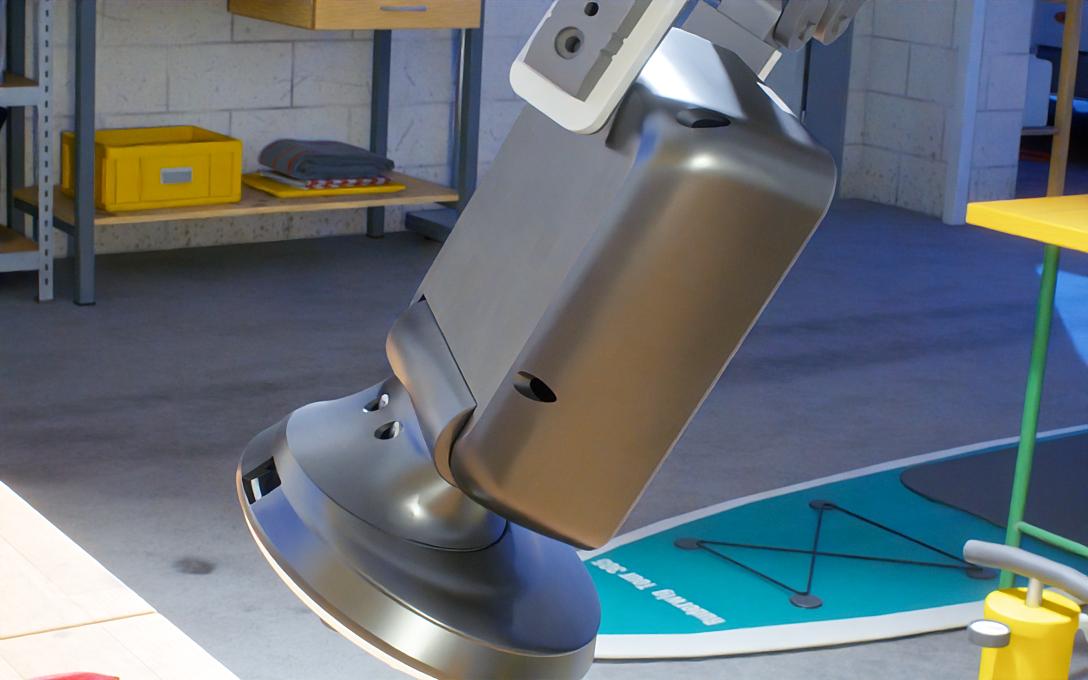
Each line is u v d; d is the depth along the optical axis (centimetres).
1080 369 486.7
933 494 371.0
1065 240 245.5
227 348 462.2
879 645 305.6
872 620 309.0
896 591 322.5
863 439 416.7
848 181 720.0
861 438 417.4
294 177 542.8
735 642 298.4
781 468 393.7
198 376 437.0
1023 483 271.5
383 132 592.6
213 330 478.3
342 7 516.1
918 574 330.0
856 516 355.2
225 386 430.3
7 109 526.1
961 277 590.8
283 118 581.0
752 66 45.0
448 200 555.2
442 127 613.8
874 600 317.8
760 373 466.2
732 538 343.2
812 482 378.9
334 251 577.8
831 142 715.6
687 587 318.6
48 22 478.6
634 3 38.4
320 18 513.2
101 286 517.9
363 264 562.2
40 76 480.7
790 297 550.0
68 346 456.0
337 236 599.9
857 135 717.4
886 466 390.8
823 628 304.7
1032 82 703.2
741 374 464.4
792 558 336.0
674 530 345.9
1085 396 461.2
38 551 77.4
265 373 442.5
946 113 683.5
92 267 494.3
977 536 351.2
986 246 643.2
